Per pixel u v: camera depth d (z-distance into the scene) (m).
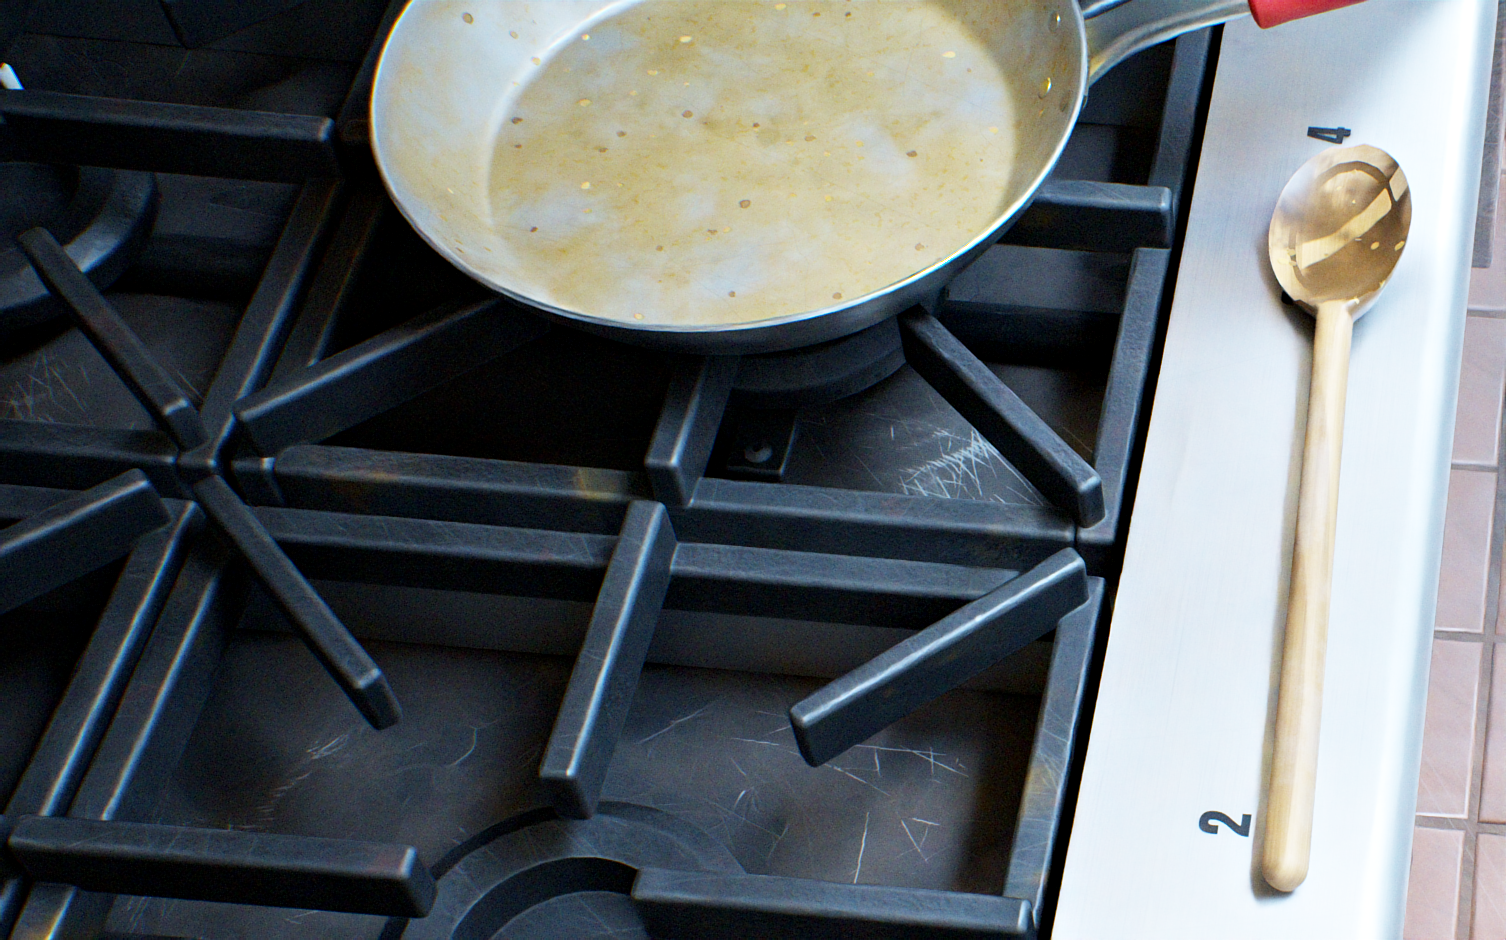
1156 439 0.867
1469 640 1.934
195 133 0.947
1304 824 0.766
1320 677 0.797
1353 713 0.803
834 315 0.839
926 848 0.873
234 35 1.090
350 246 0.939
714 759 0.894
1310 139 0.949
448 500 0.883
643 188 0.920
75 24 1.095
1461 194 0.937
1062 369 0.997
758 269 0.898
